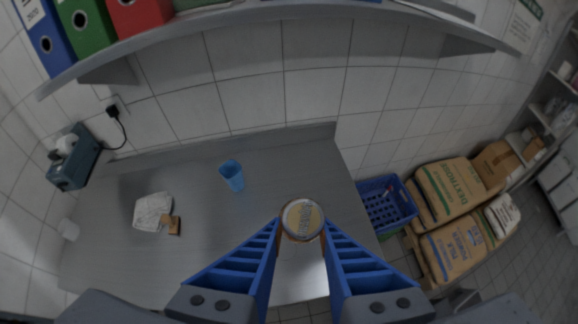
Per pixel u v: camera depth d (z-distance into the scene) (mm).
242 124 661
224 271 64
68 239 475
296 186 636
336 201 594
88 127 502
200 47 433
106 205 591
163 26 197
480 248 902
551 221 986
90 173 484
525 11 312
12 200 272
